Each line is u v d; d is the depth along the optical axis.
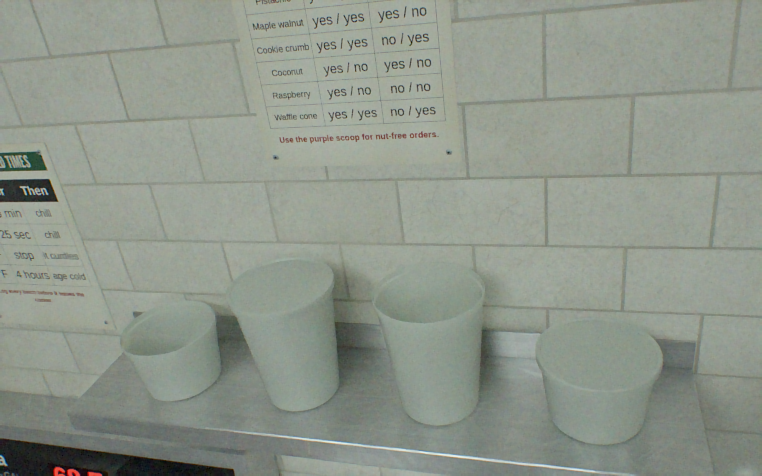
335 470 0.937
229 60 0.673
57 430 0.956
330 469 0.939
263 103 0.684
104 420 0.756
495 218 0.678
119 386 0.799
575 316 0.708
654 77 0.572
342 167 0.697
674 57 0.560
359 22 0.616
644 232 0.642
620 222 0.644
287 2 0.625
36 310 0.942
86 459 0.952
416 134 0.655
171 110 0.720
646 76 0.573
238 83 0.683
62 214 0.837
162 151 0.750
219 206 0.766
